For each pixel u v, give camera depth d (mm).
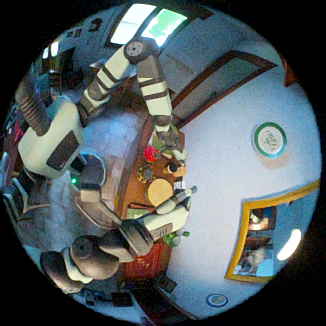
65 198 785
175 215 130
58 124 149
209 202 513
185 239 527
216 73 1065
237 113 474
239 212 322
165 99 215
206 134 726
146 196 556
